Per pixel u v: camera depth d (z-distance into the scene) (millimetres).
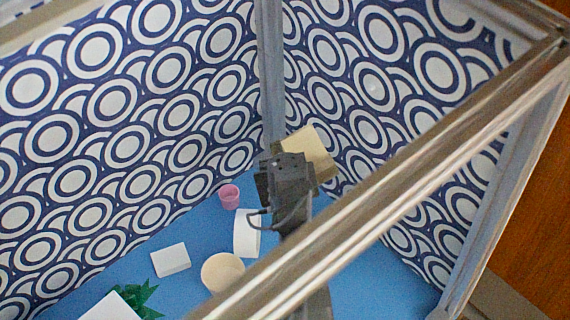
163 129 1213
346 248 527
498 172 883
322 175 1115
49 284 1258
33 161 1028
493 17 743
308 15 1119
